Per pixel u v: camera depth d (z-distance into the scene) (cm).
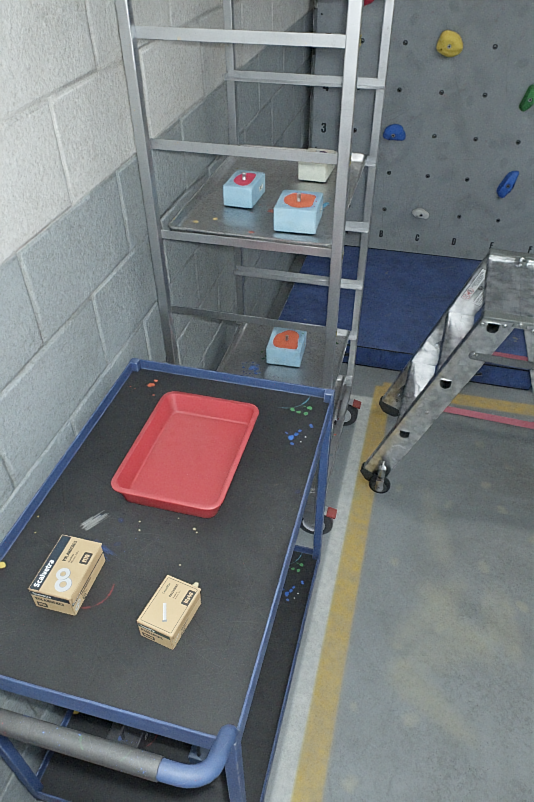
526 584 192.4
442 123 299.6
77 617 99.0
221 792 133.8
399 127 301.7
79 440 128.3
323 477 154.9
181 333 193.7
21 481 120.2
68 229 121.2
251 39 113.1
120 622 98.2
